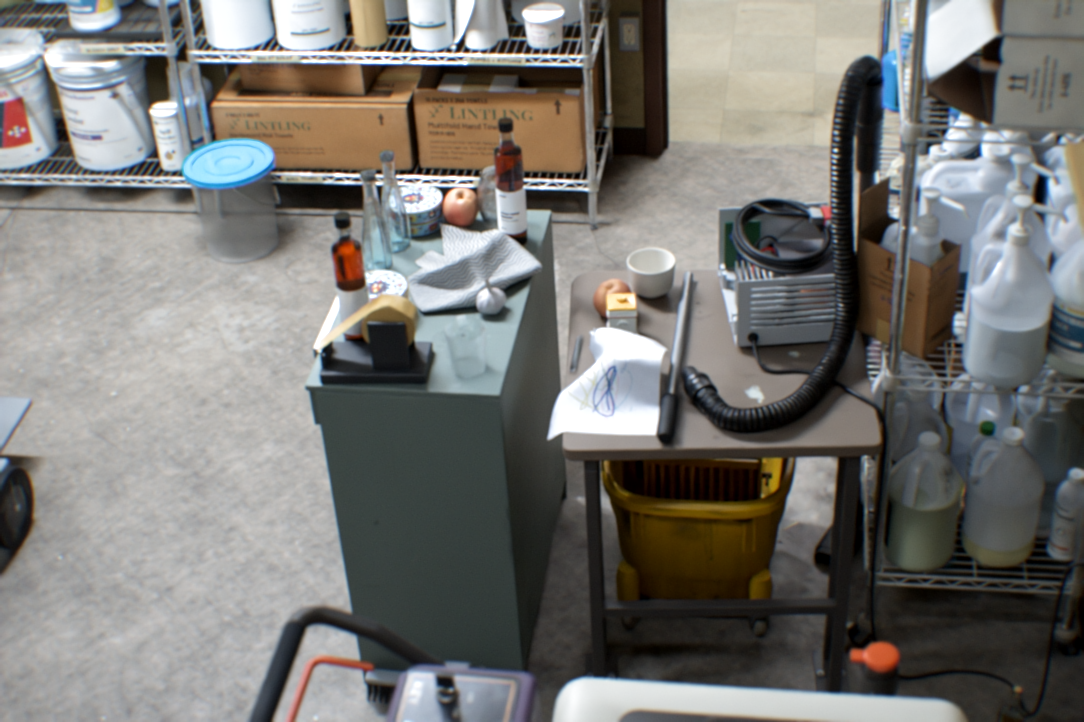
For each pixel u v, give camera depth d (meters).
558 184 5.241
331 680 3.543
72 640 3.675
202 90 4.918
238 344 4.603
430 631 3.405
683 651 3.562
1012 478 3.272
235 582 3.810
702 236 4.943
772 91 5.699
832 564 3.346
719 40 6.056
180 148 5.109
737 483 3.669
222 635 3.669
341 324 3.073
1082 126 2.746
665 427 3.034
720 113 5.582
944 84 2.819
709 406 3.071
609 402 3.128
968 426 3.518
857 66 3.004
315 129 4.959
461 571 3.290
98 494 4.095
